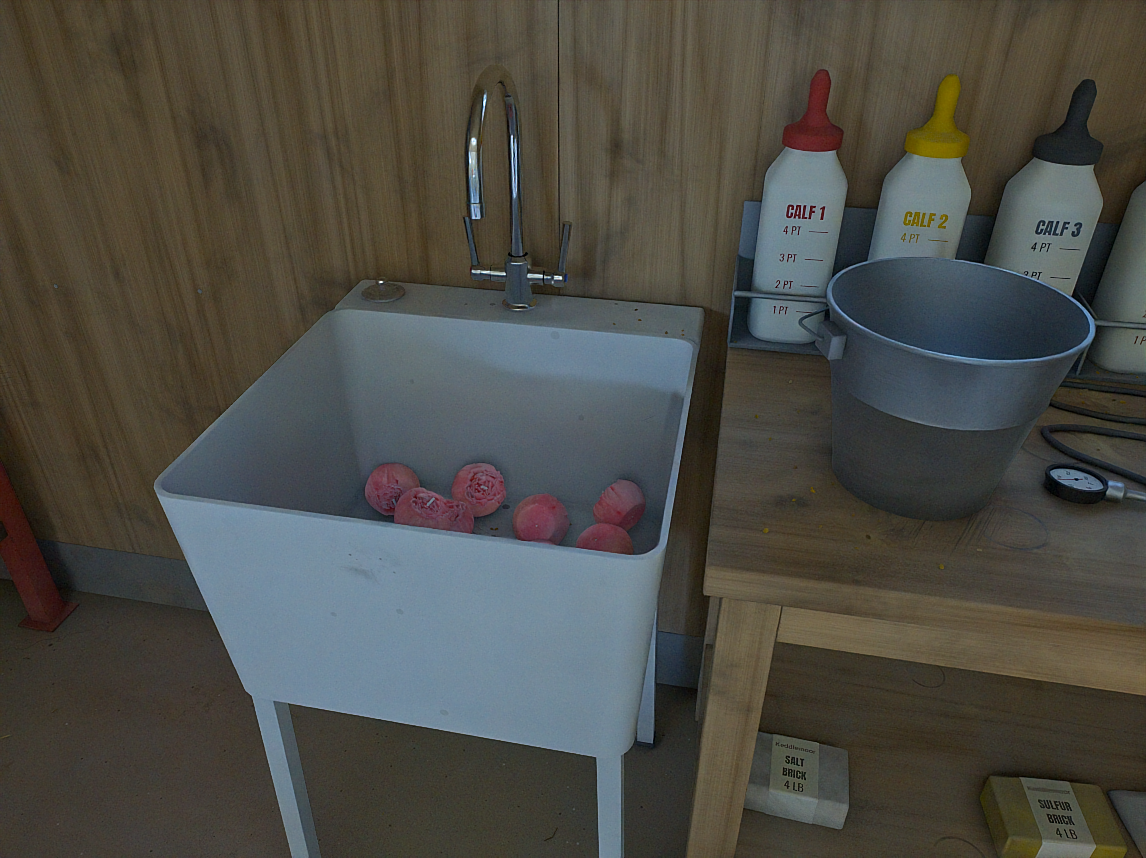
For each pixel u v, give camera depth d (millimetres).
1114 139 1088
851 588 798
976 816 1300
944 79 1025
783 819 1296
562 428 1335
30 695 1767
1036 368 747
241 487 1090
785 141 1085
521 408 1332
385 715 1072
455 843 1497
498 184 1283
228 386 1598
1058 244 1052
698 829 1094
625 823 1529
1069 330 838
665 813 1545
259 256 1434
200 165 1365
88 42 1293
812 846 1260
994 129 1110
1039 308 880
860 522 876
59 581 2018
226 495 1059
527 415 1336
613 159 1229
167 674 1813
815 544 848
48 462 1808
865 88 1114
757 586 819
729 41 1116
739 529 867
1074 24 1031
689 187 1228
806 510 893
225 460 1053
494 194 1293
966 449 810
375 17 1189
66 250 1506
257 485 1126
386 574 913
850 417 866
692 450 1468
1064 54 1050
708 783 1040
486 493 1355
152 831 1516
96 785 1592
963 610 785
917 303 953
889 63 1093
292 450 1209
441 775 1610
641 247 1291
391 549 888
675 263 1294
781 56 1114
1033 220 1045
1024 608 774
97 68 1312
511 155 1184
